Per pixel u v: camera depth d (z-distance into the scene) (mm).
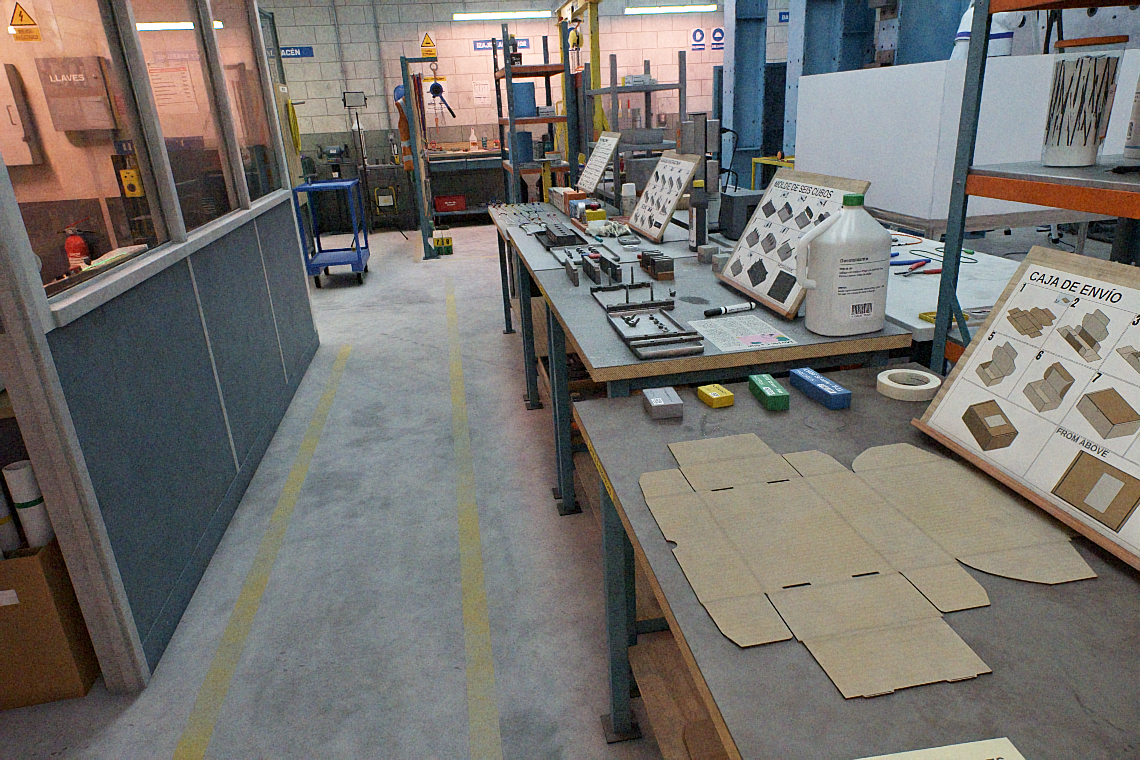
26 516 1805
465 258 7291
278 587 2289
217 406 2686
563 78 8660
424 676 1893
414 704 1806
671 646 1644
